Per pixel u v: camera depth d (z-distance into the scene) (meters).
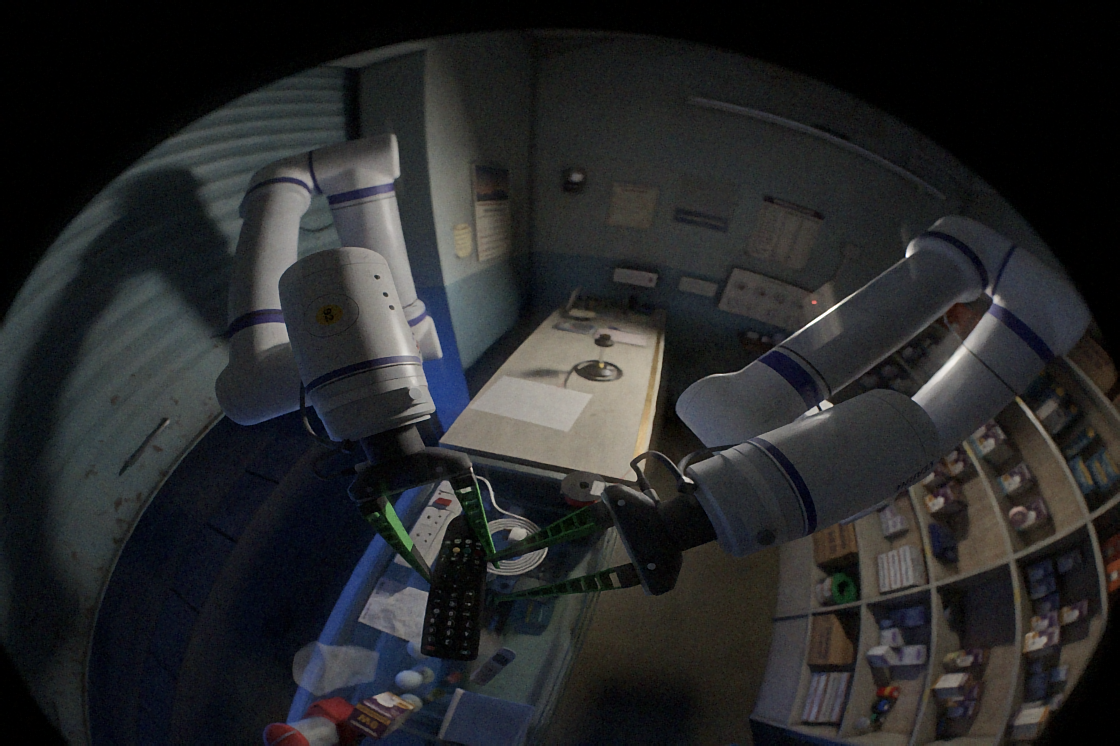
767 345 1.391
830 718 0.676
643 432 0.864
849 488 0.155
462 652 0.258
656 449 1.980
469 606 0.285
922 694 0.404
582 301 1.463
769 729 0.945
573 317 1.300
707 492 0.193
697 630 1.315
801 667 0.930
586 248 1.233
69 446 0.180
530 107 0.396
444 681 0.677
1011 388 0.131
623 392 0.972
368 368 0.195
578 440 0.839
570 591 0.240
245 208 0.179
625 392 0.972
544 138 0.605
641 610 1.383
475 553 0.318
